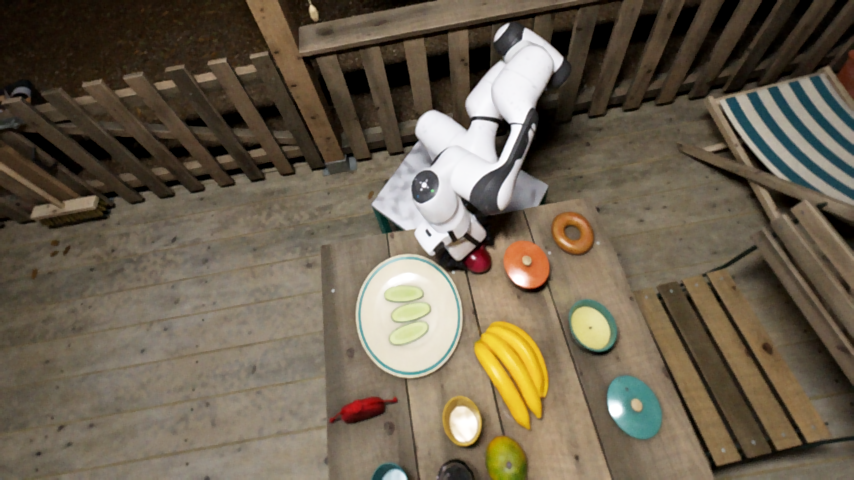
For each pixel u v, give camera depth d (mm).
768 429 1182
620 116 2281
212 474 1615
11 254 2241
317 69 2731
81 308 2035
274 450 1634
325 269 1305
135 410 1770
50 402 1820
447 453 1022
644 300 1397
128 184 2182
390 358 1138
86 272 2135
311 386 1740
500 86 1164
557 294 1190
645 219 1960
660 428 1002
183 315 1962
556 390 1066
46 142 2259
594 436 1007
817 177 1651
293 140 2095
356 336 1189
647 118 2255
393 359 1136
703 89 2176
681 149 2108
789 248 1207
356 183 2242
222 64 1657
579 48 1841
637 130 2222
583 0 1617
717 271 1420
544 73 1173
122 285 2075
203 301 1986
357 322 1191
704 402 1232
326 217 2151
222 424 1702
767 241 1265
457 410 1064
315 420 1673
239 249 2109
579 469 978
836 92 1865
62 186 2088
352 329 1201
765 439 1182
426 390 1098
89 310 2025
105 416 1770
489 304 1196
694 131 2181
